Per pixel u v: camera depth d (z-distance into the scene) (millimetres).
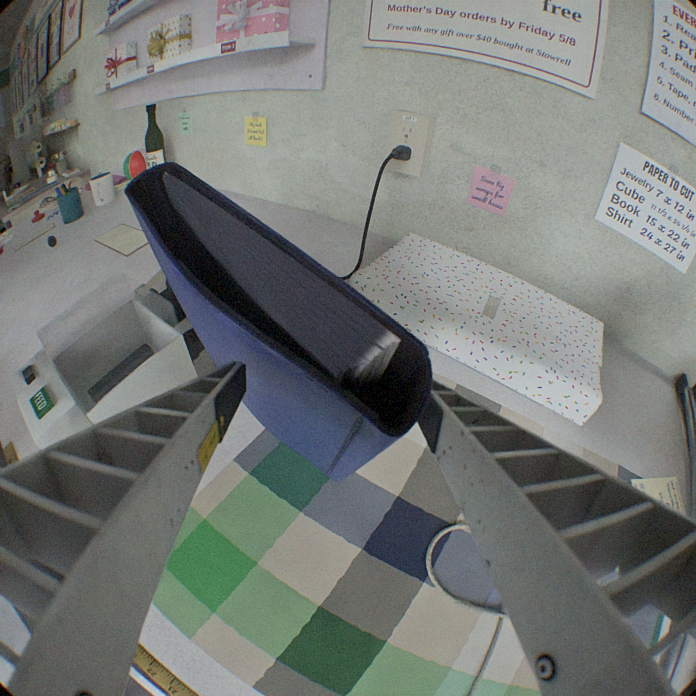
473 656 200
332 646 210
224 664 184
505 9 287
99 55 738
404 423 85
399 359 107
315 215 760
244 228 110
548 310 473
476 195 545
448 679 184
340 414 96
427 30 379
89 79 861
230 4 400
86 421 239
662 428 387
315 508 305
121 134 978
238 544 271
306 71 529
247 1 408
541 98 373
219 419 76
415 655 205
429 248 563
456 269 523
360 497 318
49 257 611
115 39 640
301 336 94
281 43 430
